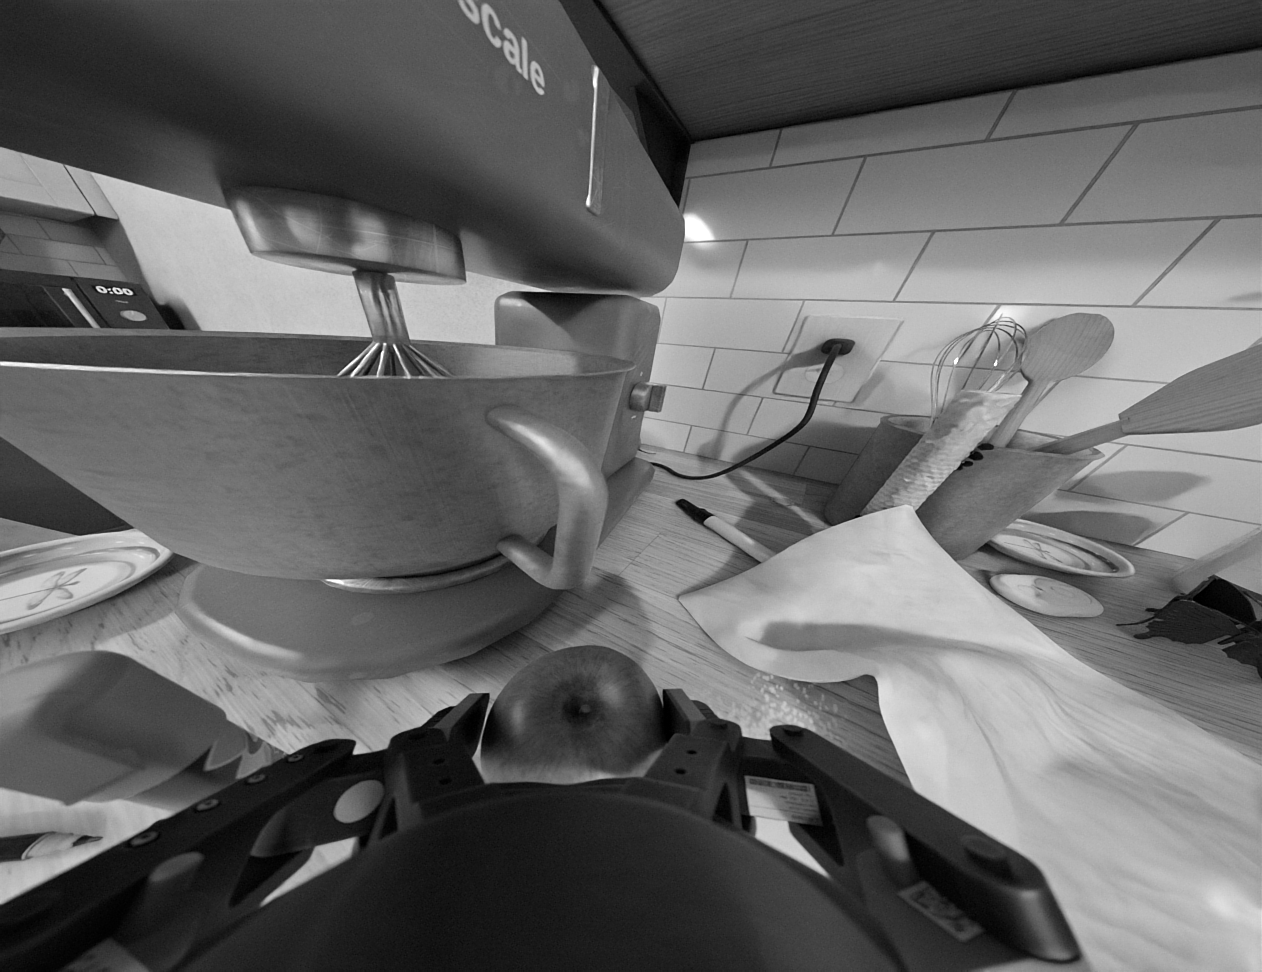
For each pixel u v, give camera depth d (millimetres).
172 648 160
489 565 189
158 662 153
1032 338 273
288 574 116
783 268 338
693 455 493
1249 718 166
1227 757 141
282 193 98
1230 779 134
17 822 104
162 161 86
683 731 101
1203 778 135
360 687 149
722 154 316
